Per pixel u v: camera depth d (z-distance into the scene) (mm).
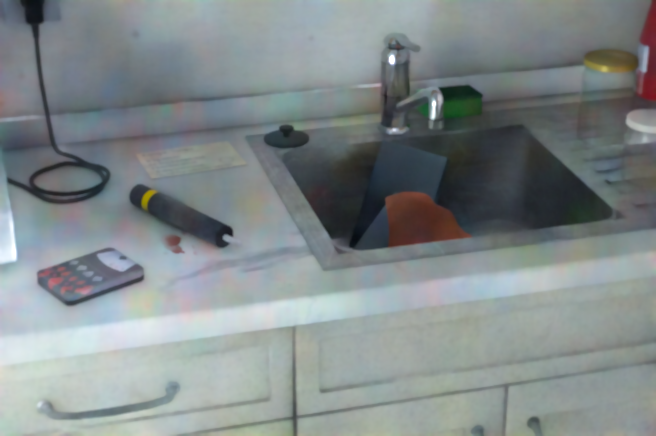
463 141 2181
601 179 2002
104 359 1657
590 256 1782
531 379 1850
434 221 2018
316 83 2215
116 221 1875
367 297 1700
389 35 2113
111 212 1901
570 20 2292
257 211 1905
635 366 1892
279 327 1685
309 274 1735
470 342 1804
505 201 2245
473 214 2245
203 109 2164
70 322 1623
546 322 1824
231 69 2165
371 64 2227
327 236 1829
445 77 2263
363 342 1758
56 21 2048
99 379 1675
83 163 2029
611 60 2078
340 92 2216
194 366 1704
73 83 2104
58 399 1672
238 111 2182
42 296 1681
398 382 1792
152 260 1769
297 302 1677
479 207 2242
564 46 2310
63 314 1641
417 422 1828
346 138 2143
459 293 1735
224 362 1714
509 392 1850
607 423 1930
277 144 2109
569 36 2304
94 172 2027
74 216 1889
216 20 2124
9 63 2064
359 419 1800
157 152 2094
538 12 2269
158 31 2106
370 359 1772
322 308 1689
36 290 1695
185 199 1941
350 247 2117
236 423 1750
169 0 2090
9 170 2034
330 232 2186
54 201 1924
